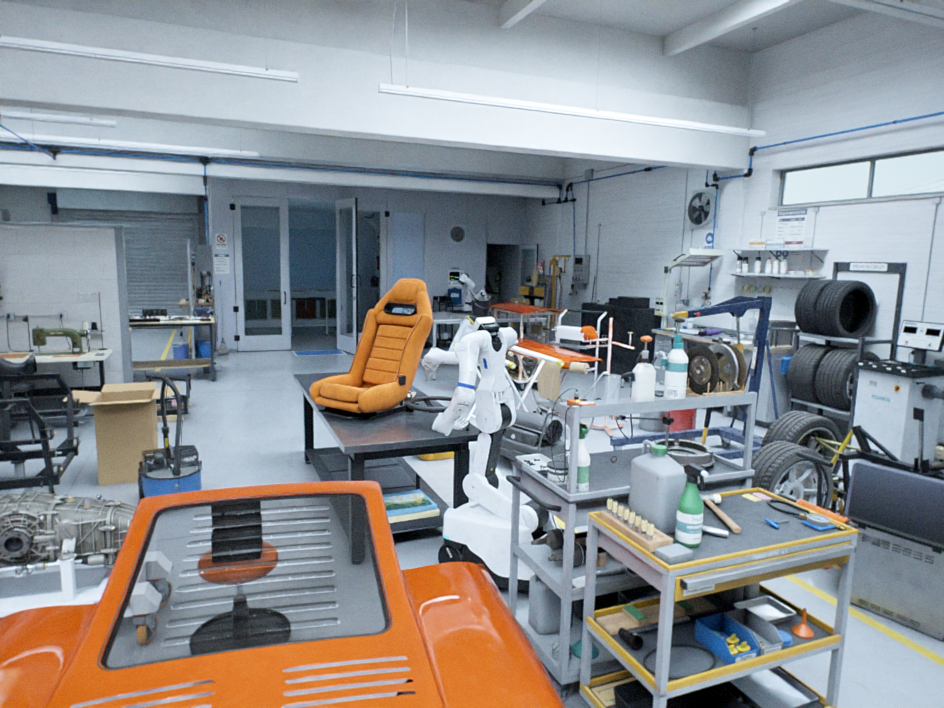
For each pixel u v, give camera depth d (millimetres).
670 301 9538
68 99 5305
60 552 2835
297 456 5806
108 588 2236
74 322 6792
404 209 12699
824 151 7076
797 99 7372
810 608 3414
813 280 6760
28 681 1896
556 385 6264
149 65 5486
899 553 3255
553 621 2867
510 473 5466
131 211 14834
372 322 4599
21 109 8915
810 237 7282
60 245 6643
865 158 6784
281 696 1797
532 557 2844
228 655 1948
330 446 6131
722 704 2392
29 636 2117
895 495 3225
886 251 6472
